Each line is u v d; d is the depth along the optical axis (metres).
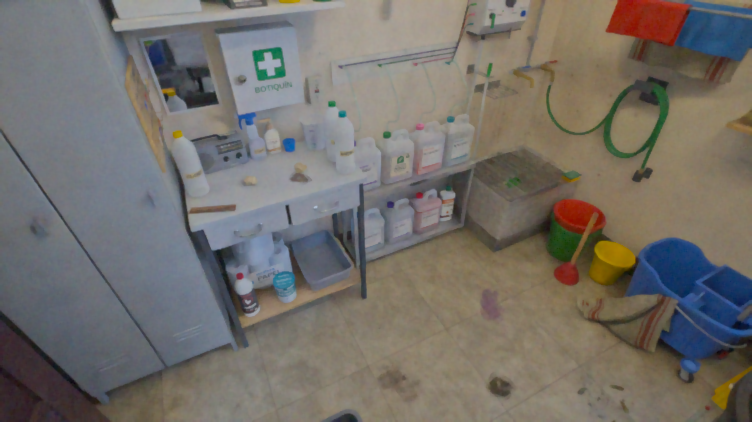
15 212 1.047
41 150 0.992
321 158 1.689
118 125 1.040
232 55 1.373
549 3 2.049
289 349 1.849
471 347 1.843
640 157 1.953
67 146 1.013
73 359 1.414
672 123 1.774
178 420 1.591
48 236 1.123
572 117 2.248
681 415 1.577
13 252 1.103
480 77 2.124
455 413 1.597
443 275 2.220
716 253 1.760
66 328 1.326
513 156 2.603
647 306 1.694
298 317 1.999
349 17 1.603
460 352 1.822
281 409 1.621
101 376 1.523
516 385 1.689
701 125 1.671
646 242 2.052
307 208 1.519
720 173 1.658
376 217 2.196
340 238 2.350
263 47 1.406
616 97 1.978
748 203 1.598
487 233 2.359
